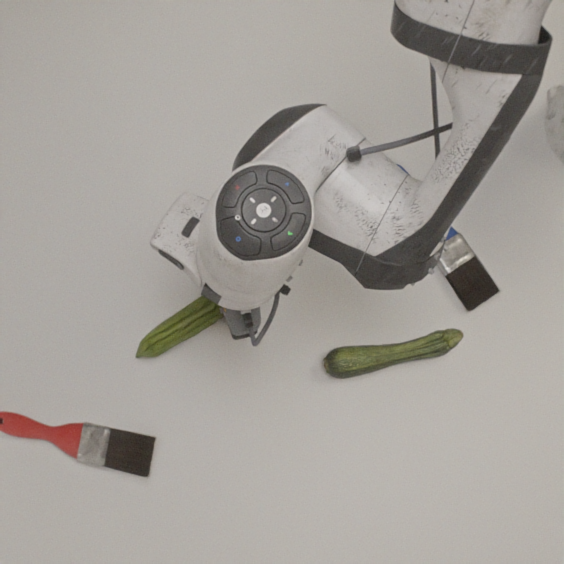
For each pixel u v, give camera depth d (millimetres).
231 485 733
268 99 867
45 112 860
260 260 443
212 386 764
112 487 729
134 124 855
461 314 792
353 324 786
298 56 887
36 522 714
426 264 504
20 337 775
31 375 762
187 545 713
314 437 750
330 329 784
